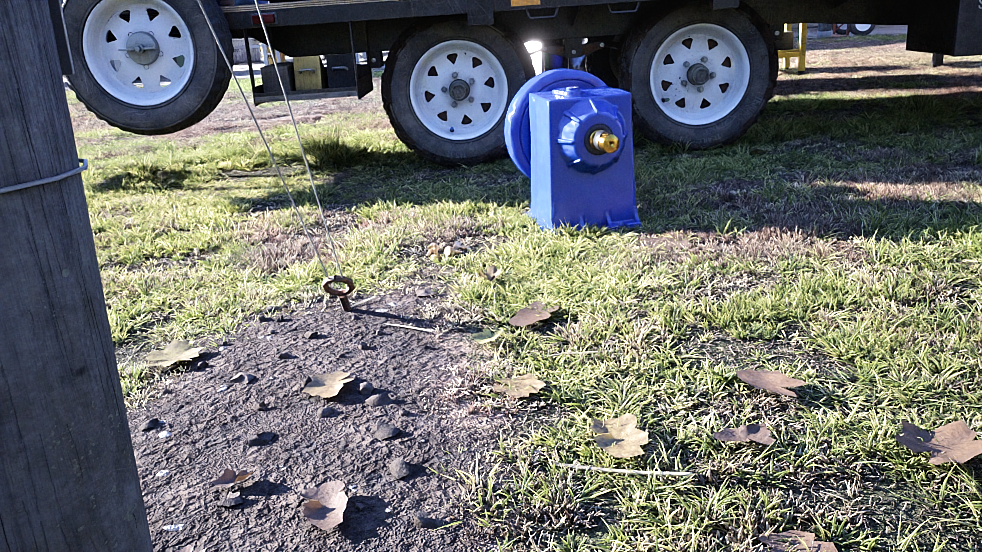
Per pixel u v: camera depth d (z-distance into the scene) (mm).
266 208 2438
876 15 2836
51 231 448
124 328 1525
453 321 1440
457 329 1419
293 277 1752
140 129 2519
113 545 499
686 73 2779
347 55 2675
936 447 952
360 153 3033
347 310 1525
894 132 2918
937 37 2648
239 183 2819
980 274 1521
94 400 481
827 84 4389
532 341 1349
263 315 1512
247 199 2527
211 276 1768
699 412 1092
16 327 437
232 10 2541
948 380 1117
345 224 2179
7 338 435
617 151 1887
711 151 2808
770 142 2822
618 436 1016
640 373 1210
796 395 1078
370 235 1920
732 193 2179
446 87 2804
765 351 1261
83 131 4484
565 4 2524
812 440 1004
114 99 2497
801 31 4920
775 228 1856
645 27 2691
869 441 973
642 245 1791
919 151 2558
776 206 2055
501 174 2694
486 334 1357
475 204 2261
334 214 2310
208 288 1747
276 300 1623
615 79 3837
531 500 915
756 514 875
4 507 450
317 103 5207
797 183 2214
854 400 1080
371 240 1954
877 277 1524
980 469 929
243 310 1587
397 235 1992
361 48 2893
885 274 1517
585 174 1930
